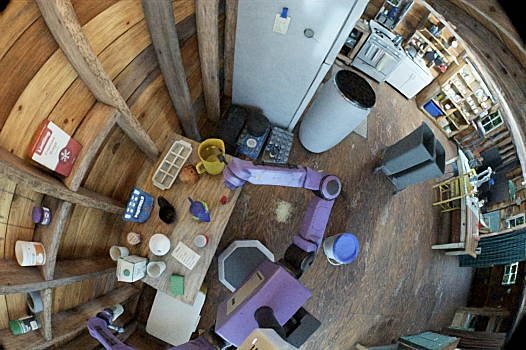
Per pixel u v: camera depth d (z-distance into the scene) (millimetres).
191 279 843
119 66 555
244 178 547
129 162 946
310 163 2041
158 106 1006
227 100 2092
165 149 1030
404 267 1816
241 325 476
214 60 1147
